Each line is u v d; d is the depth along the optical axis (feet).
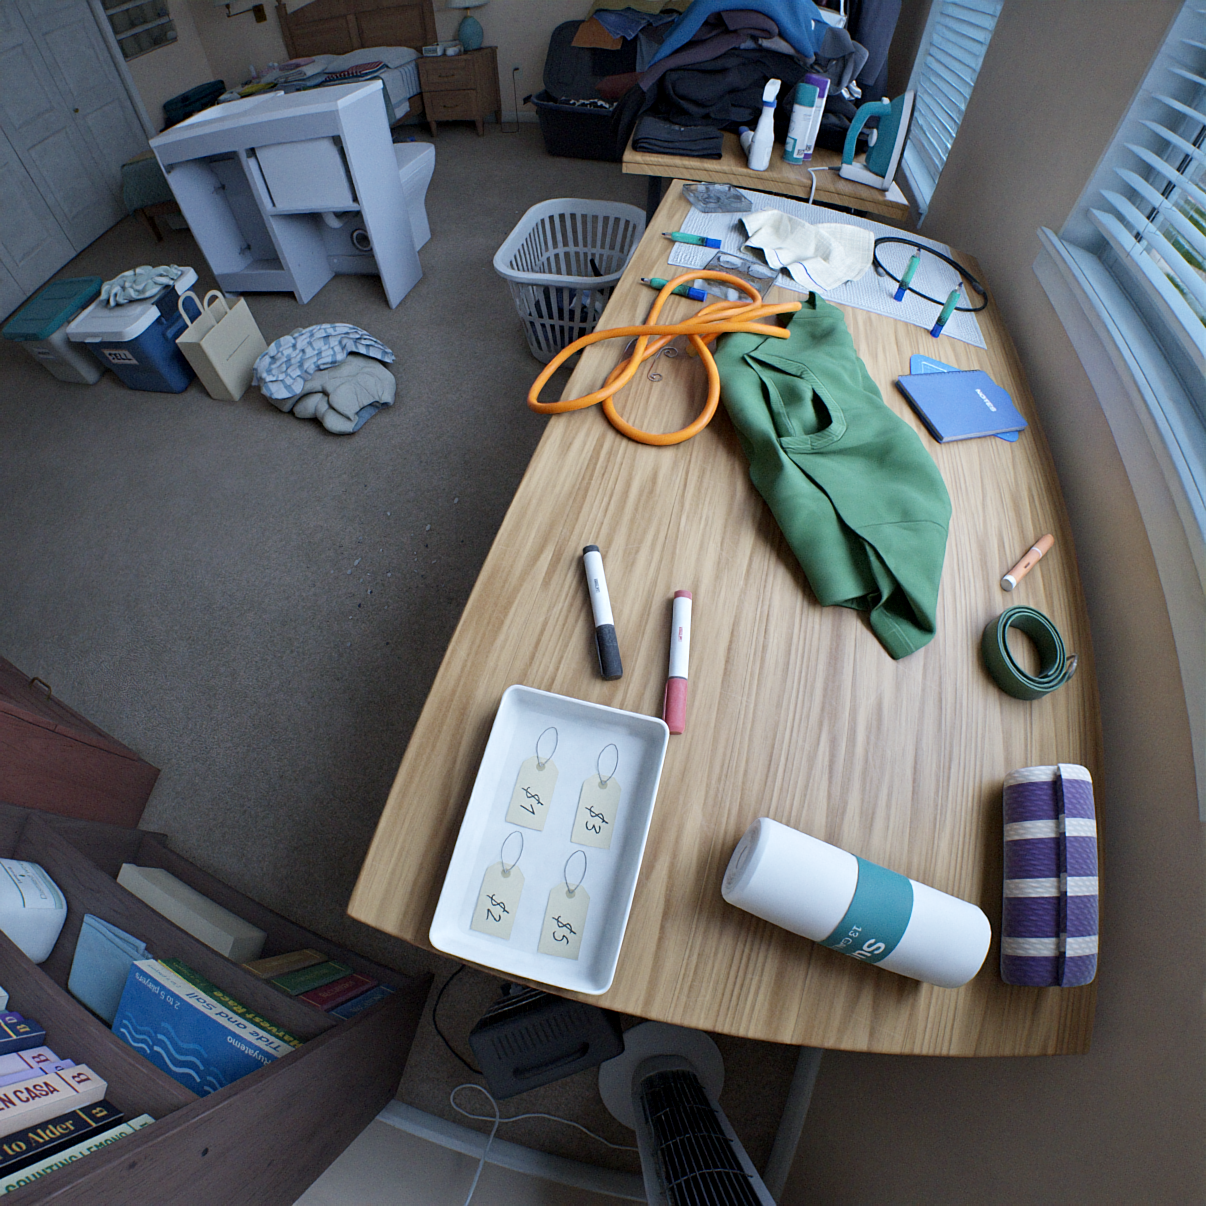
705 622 1.678
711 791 1.431
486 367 5.917
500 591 1.726
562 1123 2.625
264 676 4.128
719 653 1.628
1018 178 2.579
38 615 4.340
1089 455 1.918
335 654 4.241
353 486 5.087
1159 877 1.078
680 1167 1.602
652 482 1.941
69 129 7.307
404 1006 2.556
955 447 2.079
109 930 1.919
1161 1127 0.668
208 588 4.527
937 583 1.584
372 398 5.335
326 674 4.155
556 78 8.498
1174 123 1.370
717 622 1.678
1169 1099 0.694
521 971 1.115
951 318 2.581
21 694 2.752
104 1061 0.935
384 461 5.238
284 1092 1.308
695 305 2.498
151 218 8.178
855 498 1.705
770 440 1.830
